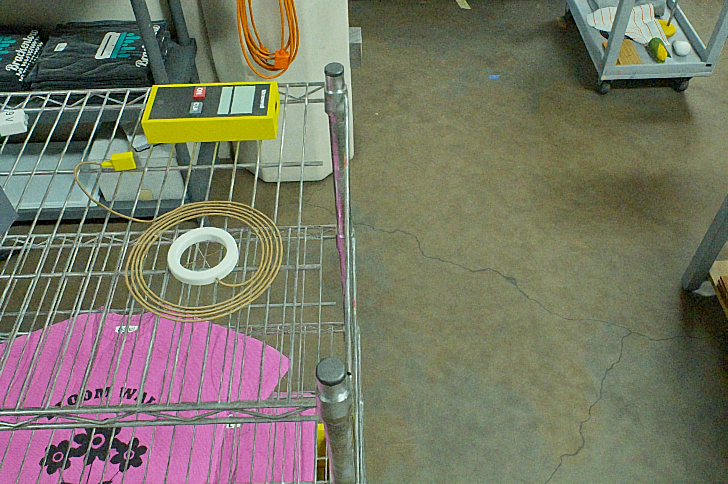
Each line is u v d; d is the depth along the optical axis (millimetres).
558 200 2518
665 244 2359
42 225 2499
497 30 3315
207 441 1101
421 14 3434
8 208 688
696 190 2534
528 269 2300
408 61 3155
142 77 1989
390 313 2191
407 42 3263
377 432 1916
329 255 2365
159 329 1248
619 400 1963
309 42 2162
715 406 1943
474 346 2099
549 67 3093
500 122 2835
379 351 2096
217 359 1203
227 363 1197
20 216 2382
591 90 2968
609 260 2317
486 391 1994
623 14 2566
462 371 2041
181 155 2200
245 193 2586
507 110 2888
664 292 2220
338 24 2219
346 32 2272
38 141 2624
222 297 2253
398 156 2707
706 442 1871
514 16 3398
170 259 646
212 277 634
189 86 799
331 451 632
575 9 3084
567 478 1813
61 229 2482
